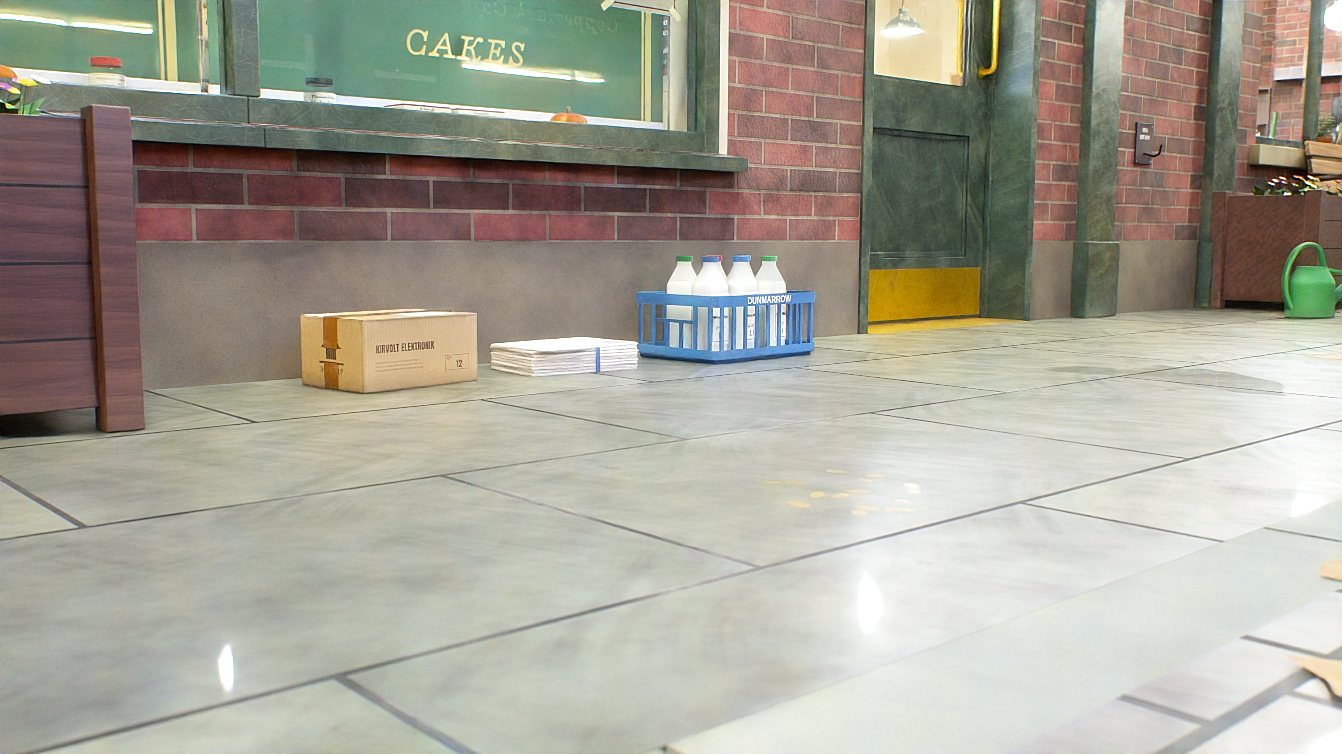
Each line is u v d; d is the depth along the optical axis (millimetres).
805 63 3705
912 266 4427
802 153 3733
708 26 3470
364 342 2452
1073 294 4817
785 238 3717
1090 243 4765
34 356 1912
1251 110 5753
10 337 1887
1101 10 4701
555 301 3164
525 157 3002
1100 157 4794
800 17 3673
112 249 1946
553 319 3165
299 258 2690
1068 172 4742
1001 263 4662
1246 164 5770
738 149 3551
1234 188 5709
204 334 2566
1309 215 5154
